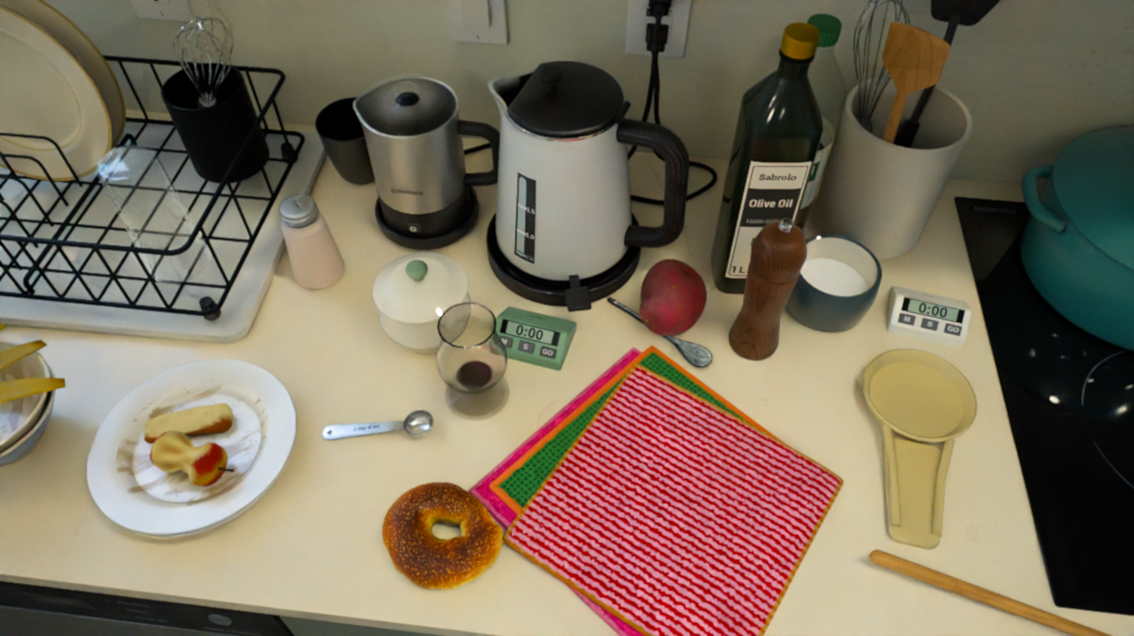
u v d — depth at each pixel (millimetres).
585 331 900
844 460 803
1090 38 896
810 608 713
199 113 909
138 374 860
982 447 814
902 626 704
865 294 854
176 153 1074
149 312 908
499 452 806
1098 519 762
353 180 1031
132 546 742
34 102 934
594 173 812
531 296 917
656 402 831
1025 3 874
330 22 991
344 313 913
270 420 799
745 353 871
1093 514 766
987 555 744
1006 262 964
